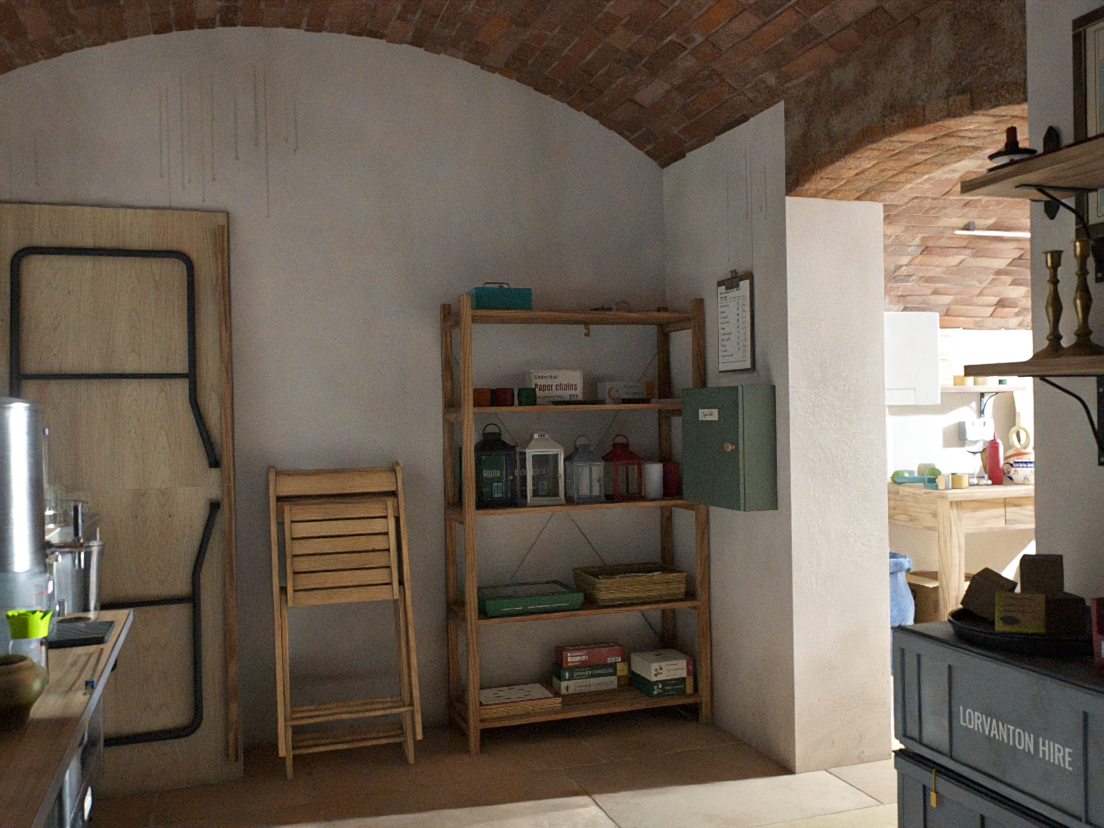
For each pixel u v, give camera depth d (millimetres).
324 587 3246
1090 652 1629
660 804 2814
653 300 3819
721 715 3471
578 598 3383
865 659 3101
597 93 3514
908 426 4194
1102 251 1929
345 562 3236
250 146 3347
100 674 1482
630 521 3791
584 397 3730
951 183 3295
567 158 3707
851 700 3085
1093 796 1467
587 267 3733
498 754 3248
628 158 3785
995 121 2354
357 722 3464
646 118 3536
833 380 3062
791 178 2967
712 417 3205
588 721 3573
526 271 3657
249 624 3349
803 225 3028
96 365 3112
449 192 3565
